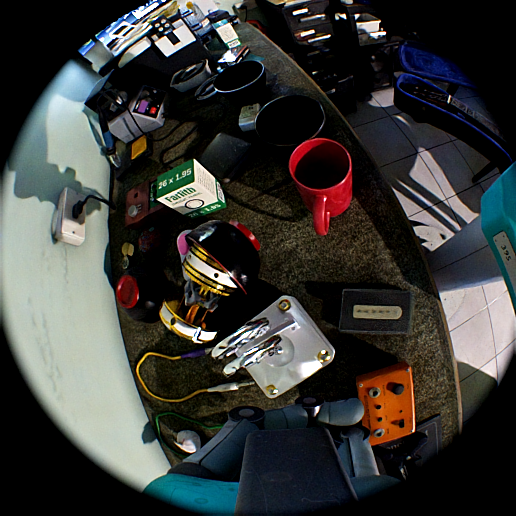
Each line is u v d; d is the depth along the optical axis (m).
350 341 0.327
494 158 0.506
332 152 0.322
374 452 0.259
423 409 0.256
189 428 0.371
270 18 0.888
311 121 0.398
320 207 0.295
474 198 0.929
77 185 0.474
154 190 0.473
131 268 0.427
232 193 0.443
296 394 0.332
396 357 0.297
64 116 0.437
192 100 0.559
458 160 0.993
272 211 0.410
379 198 0.355
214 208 0.436
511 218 0.182
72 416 0.243
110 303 0.478
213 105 0.523
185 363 0.403
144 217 0.466
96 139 0.578
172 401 0.389
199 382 0.386
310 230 0.382
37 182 0.342
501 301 0.769
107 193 0.587
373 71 1.067
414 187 1.069
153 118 0.530
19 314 0.237
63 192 0.402
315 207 0.298
